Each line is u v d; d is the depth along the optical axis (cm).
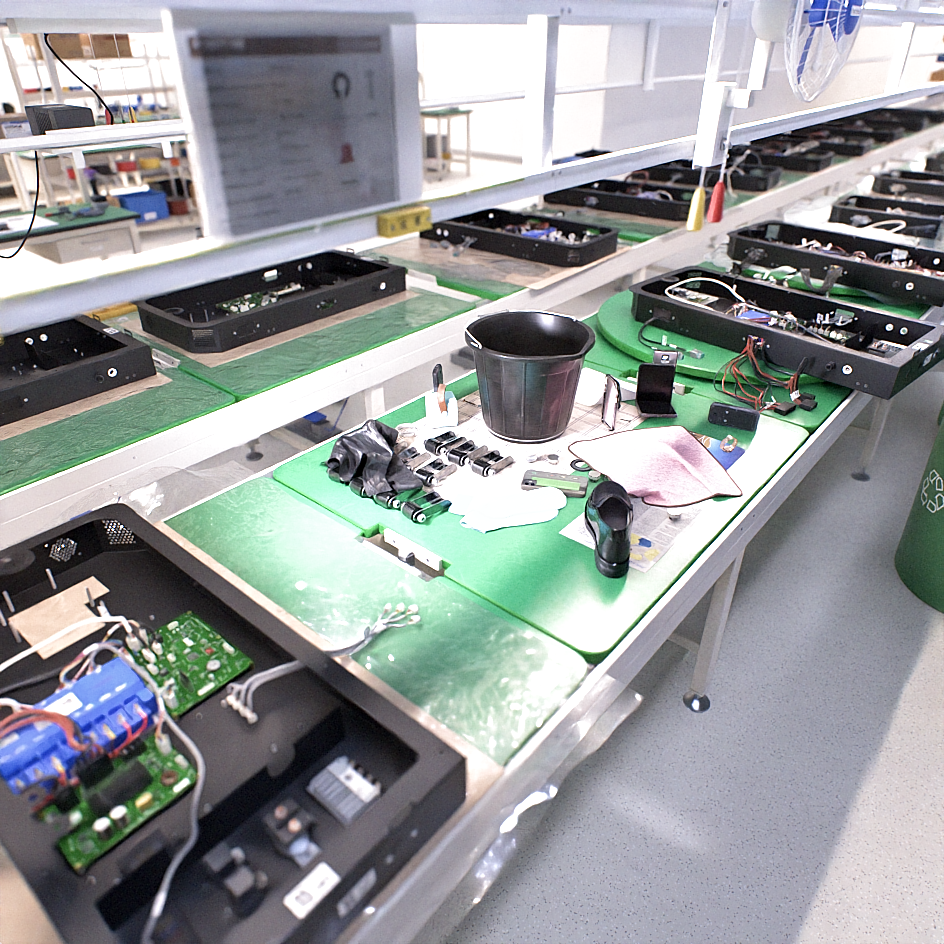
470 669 122.1
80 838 94.3
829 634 240.5
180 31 76.0
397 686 118.9
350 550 149.8
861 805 187.6
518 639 128.1
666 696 218.1
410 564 151.1
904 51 287.9
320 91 91.2
